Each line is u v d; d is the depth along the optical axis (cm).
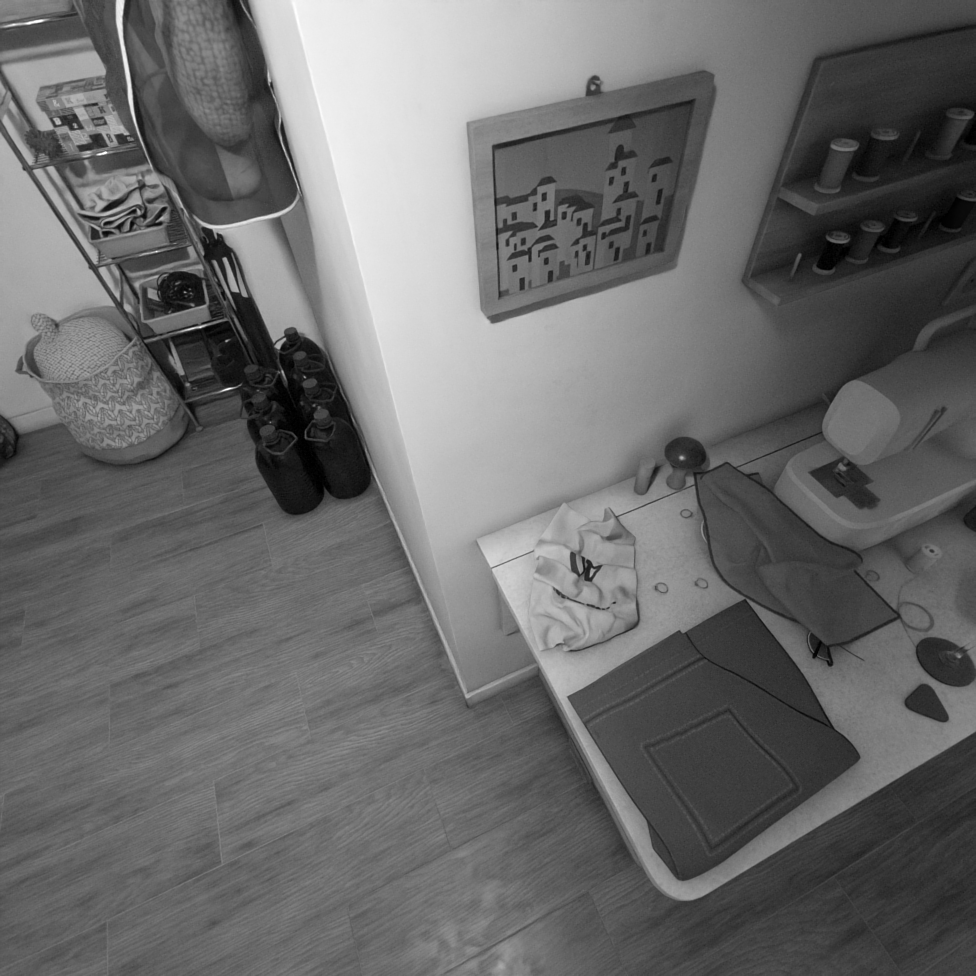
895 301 92.4
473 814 131.5
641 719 70.1
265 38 55.6
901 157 65.7
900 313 95.9
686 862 59.9
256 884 124.8
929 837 124.0
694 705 71.2
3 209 174.8
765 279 71.1
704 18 47.6
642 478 92.0
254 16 57.6
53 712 152.2
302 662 157.8
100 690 155.5
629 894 120.2
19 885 127.0
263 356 211.8
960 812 126.7
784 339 87.0
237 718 148.6
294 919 120.5
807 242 71.5
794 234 69.4
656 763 66.0
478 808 132.2
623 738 68.0
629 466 95.0
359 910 120.9
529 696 148.5
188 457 212.5
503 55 43.3
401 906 120.9
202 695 153.1
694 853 60.1
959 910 115.7
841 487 83.3
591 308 65.8
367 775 138.1
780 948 113.4
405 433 67.9
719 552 85.3
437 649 158.3
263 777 139.0
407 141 44.8
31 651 164.2
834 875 120.6
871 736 69.4
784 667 74.6
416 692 150.7
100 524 193.7
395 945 116.8
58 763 143.7
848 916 116.1
